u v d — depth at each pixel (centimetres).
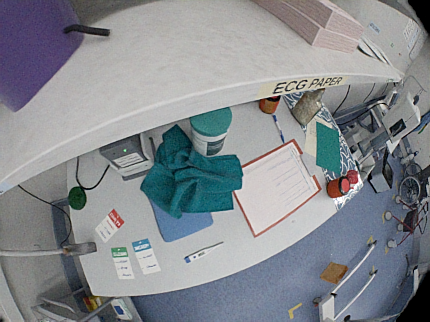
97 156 53.4
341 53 12.2
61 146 7.9
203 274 39.6
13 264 28.8
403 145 130.6
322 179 49.4
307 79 10.1
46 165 8.7
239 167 50.3
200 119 38.3
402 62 50.3
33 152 7.5
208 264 40.8
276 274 107.5
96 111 8.5
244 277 108.7
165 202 44.7
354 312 59.6
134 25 12.7
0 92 6.0
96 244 41.8
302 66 10.1
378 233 104.2
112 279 37.5
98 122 8.2
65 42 9.9
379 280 69.2
